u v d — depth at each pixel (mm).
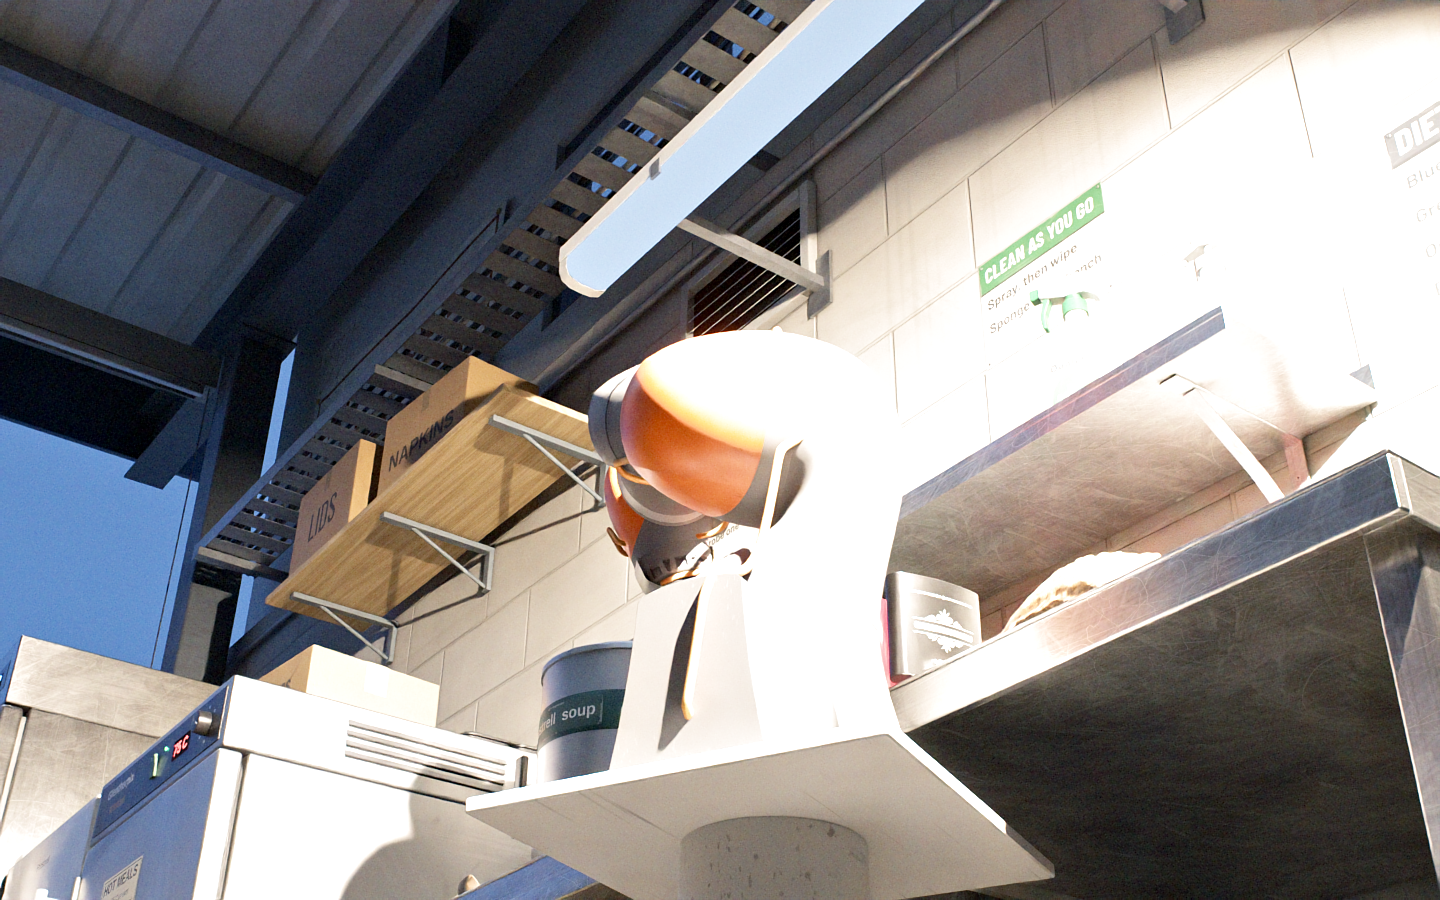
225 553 5274
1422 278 1892
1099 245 2380
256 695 2647
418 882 2683
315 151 5581
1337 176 2049
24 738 3734
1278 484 1971
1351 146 2046
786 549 1268
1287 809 1483
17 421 6356
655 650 1188
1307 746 1353
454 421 3628
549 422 3347
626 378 1740
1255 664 1215
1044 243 2487
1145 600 1132
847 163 3048
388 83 5272
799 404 1331
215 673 5083
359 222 5145
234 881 2499
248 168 5500
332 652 2959
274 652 4901
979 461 1999
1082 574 1252
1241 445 1874
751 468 1330
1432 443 1812
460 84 4620
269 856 2549
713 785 1111
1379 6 2082
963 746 1363
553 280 3784
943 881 1289
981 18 2799
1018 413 2413
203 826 2512
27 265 6109
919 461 2574
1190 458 1998
